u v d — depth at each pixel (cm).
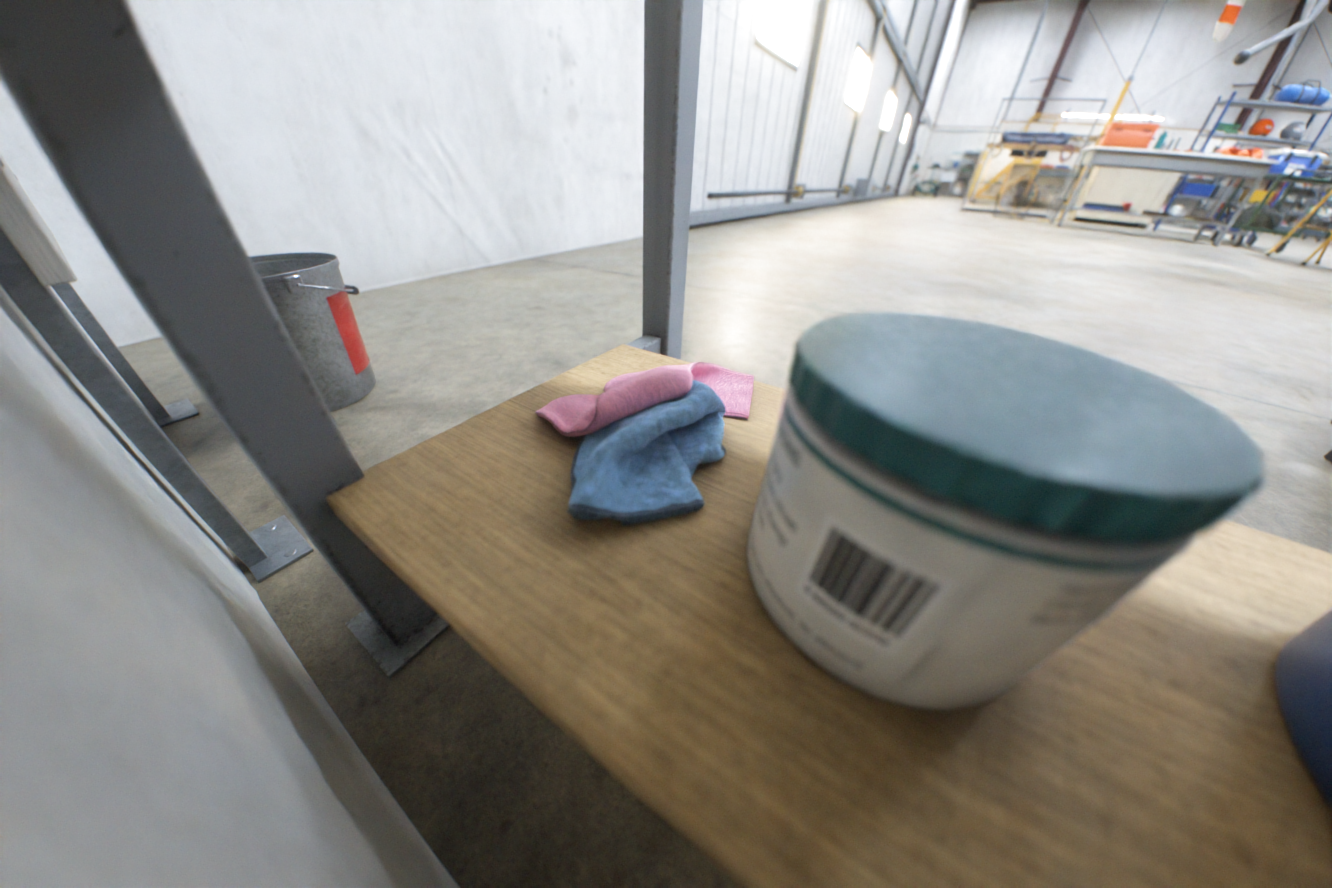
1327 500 56.2
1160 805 13.6
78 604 10.9
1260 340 125.9
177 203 16.9
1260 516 53.3
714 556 23.5
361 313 124.1
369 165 134.7
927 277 185.1
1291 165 420.7
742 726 16.2
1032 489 9.6
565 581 21.9
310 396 24.2
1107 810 13.6
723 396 38.6
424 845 25.2
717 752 15.4
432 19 133.2
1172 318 143.2
